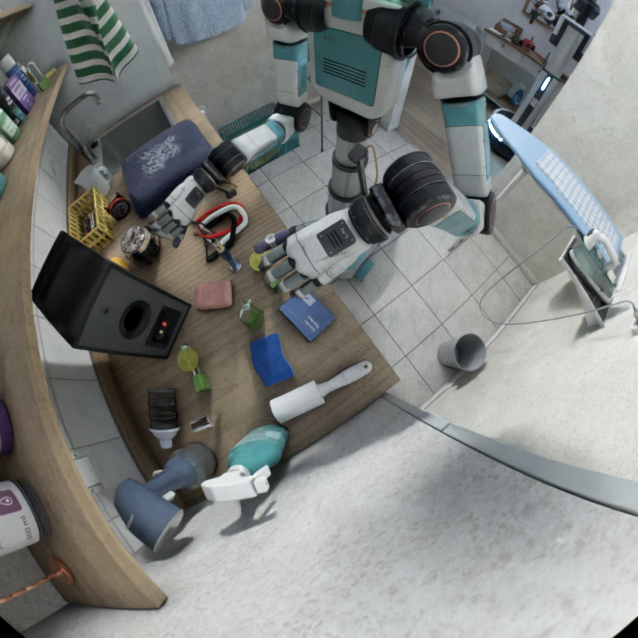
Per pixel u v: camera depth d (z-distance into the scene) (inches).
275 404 18.34
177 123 29.85
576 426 14.57
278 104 26.89
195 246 25.18
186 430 18.92
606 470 7.93
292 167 72.94
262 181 71.37
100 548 3.68
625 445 7.92
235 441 18.73
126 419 17.95
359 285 60.19
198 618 2.64
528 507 2.80
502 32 59.74
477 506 3.88
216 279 23.89
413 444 9.17
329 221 12.59
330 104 24.17
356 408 19.72
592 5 19.48
